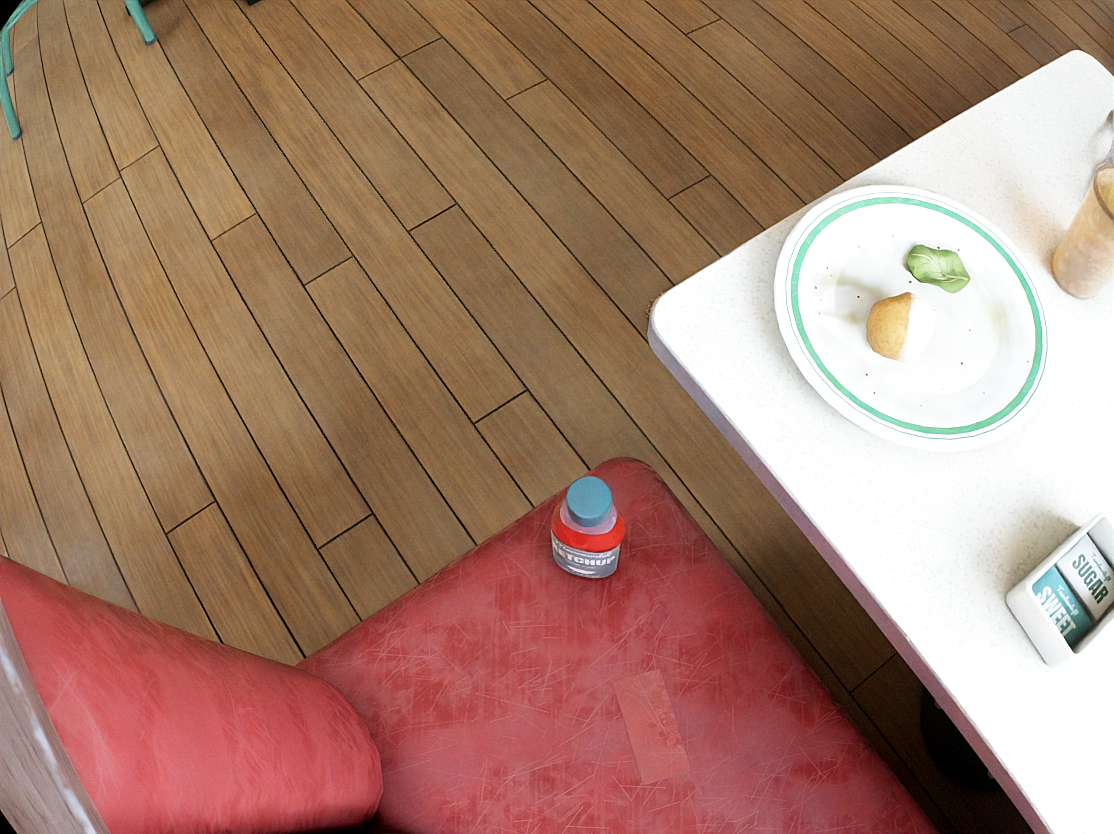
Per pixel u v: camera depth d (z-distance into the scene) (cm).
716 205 171.0
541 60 186.5
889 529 67.6
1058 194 81.3
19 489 146.8
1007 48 193.8
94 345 158.8
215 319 160.8
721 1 195.4
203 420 152.7
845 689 135.3
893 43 191.5
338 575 142.1
